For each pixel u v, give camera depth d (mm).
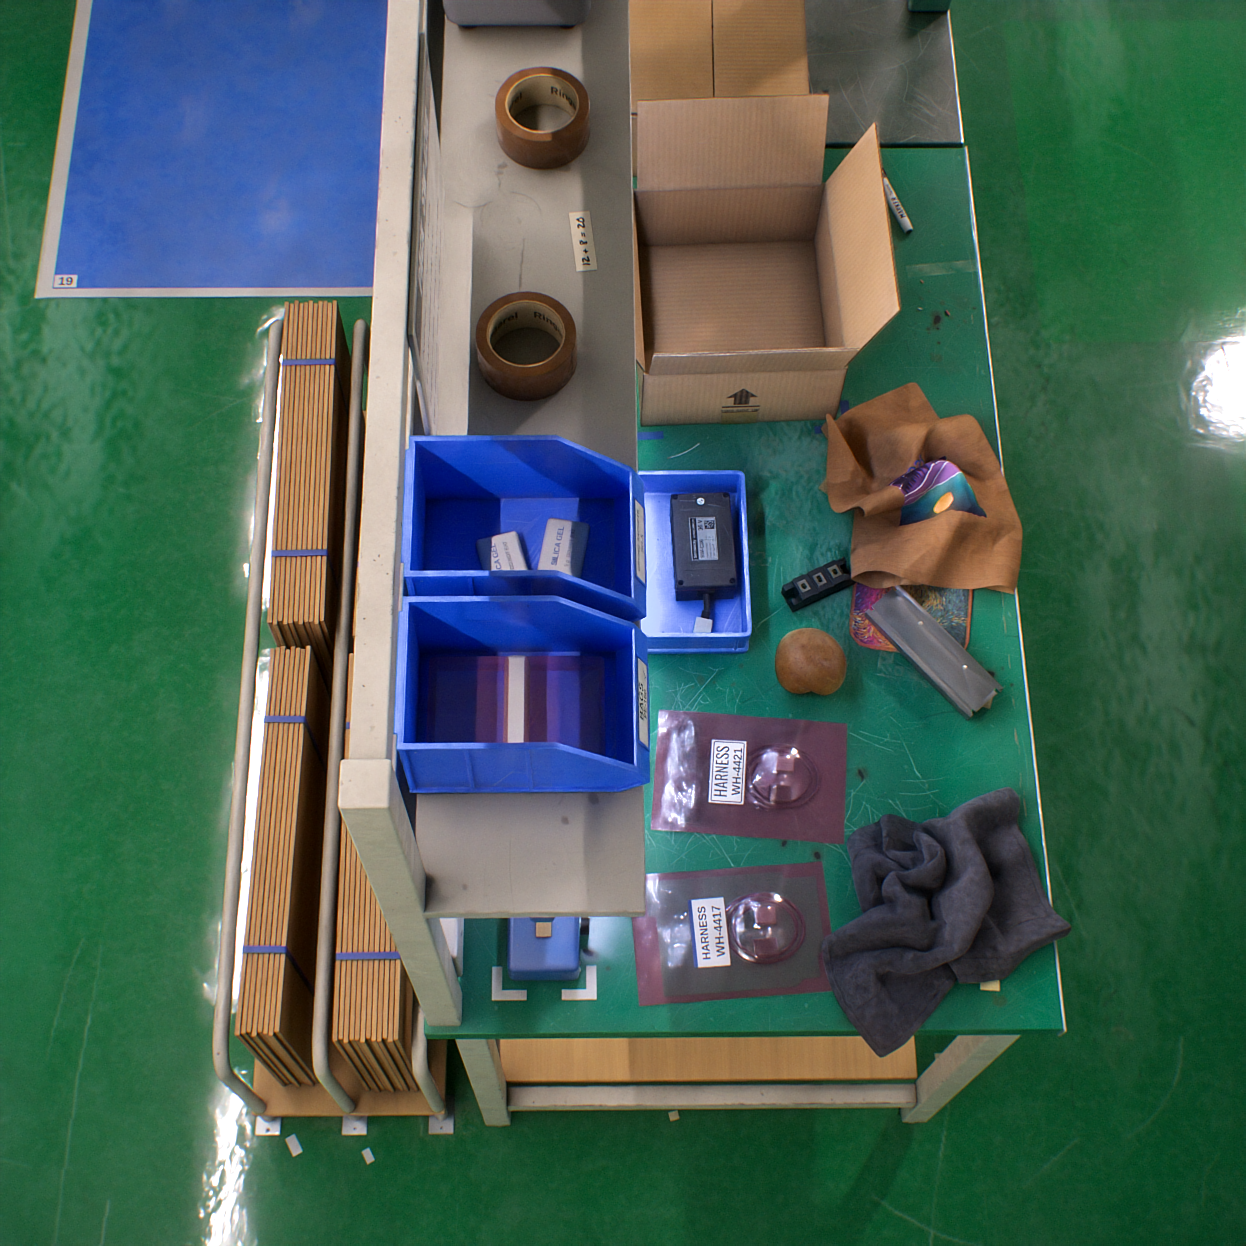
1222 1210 2806
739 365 2281
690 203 2481
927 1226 2793
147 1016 2918
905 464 2399
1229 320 3478
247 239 3535
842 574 2330
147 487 3314
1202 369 3433
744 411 2425
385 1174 2819
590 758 1611
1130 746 3119
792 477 2421
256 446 3351
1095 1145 2845
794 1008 2129
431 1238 2781
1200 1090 2881
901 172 2629
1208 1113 2866
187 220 3553
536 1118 2856
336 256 3520
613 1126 2852
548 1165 2827
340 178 3597
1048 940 2145
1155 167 3627
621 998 2133
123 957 2957
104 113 3659
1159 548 3276
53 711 3133
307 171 3603
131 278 3496
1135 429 3378
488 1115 2732
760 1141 2844
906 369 2491
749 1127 2852
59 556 3255
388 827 1415
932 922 2139
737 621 2325
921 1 2731
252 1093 2661
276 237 3537
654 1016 2124
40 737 3113
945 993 2131
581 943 2159
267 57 3721
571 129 1960
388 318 1560
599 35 2075
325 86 3691
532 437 1714
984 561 2367
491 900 1657
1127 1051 2905
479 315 1918
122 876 3013
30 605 3215
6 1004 2924
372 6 3779
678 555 2313
